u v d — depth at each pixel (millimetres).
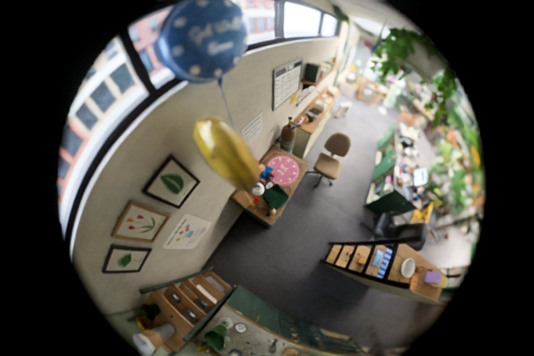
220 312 972
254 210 1455
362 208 2323
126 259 492
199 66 347
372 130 3274
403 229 1501
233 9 223
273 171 1662
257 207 1480
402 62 239
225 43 326
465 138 1506
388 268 654
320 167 2156
